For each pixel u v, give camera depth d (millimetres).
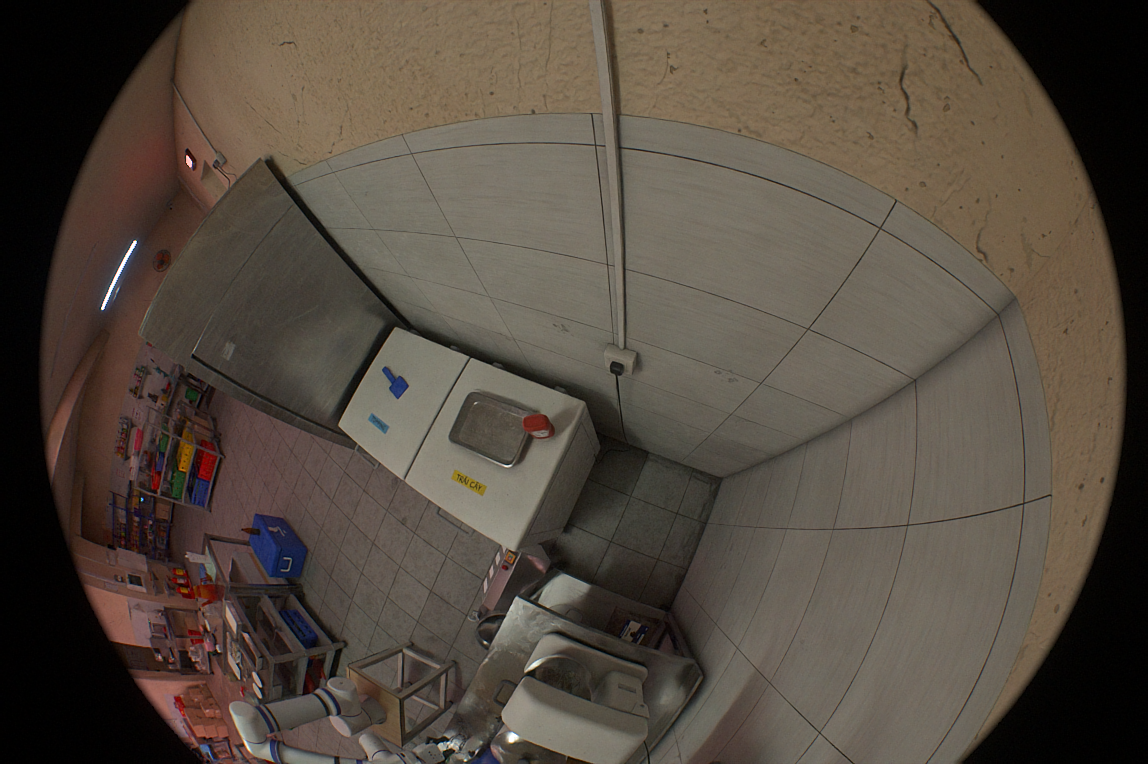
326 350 1128
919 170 155
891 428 442
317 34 177
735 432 1038
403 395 1260
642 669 716
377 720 662
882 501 392
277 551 1434
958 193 131
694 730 457
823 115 187
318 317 1039
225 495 2043
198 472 1868
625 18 181
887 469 414
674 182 366
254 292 711
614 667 730
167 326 372
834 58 122
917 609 177
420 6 176
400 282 1117
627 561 1614
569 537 1714
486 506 1023
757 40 151
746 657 538
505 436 1124
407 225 717
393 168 519
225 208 467
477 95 327
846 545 444
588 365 1071
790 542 685
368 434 1200
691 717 525
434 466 1106
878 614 251
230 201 474
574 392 1417
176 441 1675
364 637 1435
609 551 1652
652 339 754
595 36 204
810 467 762
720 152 295
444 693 1163
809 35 116
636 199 420
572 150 379
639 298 636
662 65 224
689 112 268
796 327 487
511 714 447
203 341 540
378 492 1947
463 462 1102
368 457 2077
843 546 452
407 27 209
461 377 1259
